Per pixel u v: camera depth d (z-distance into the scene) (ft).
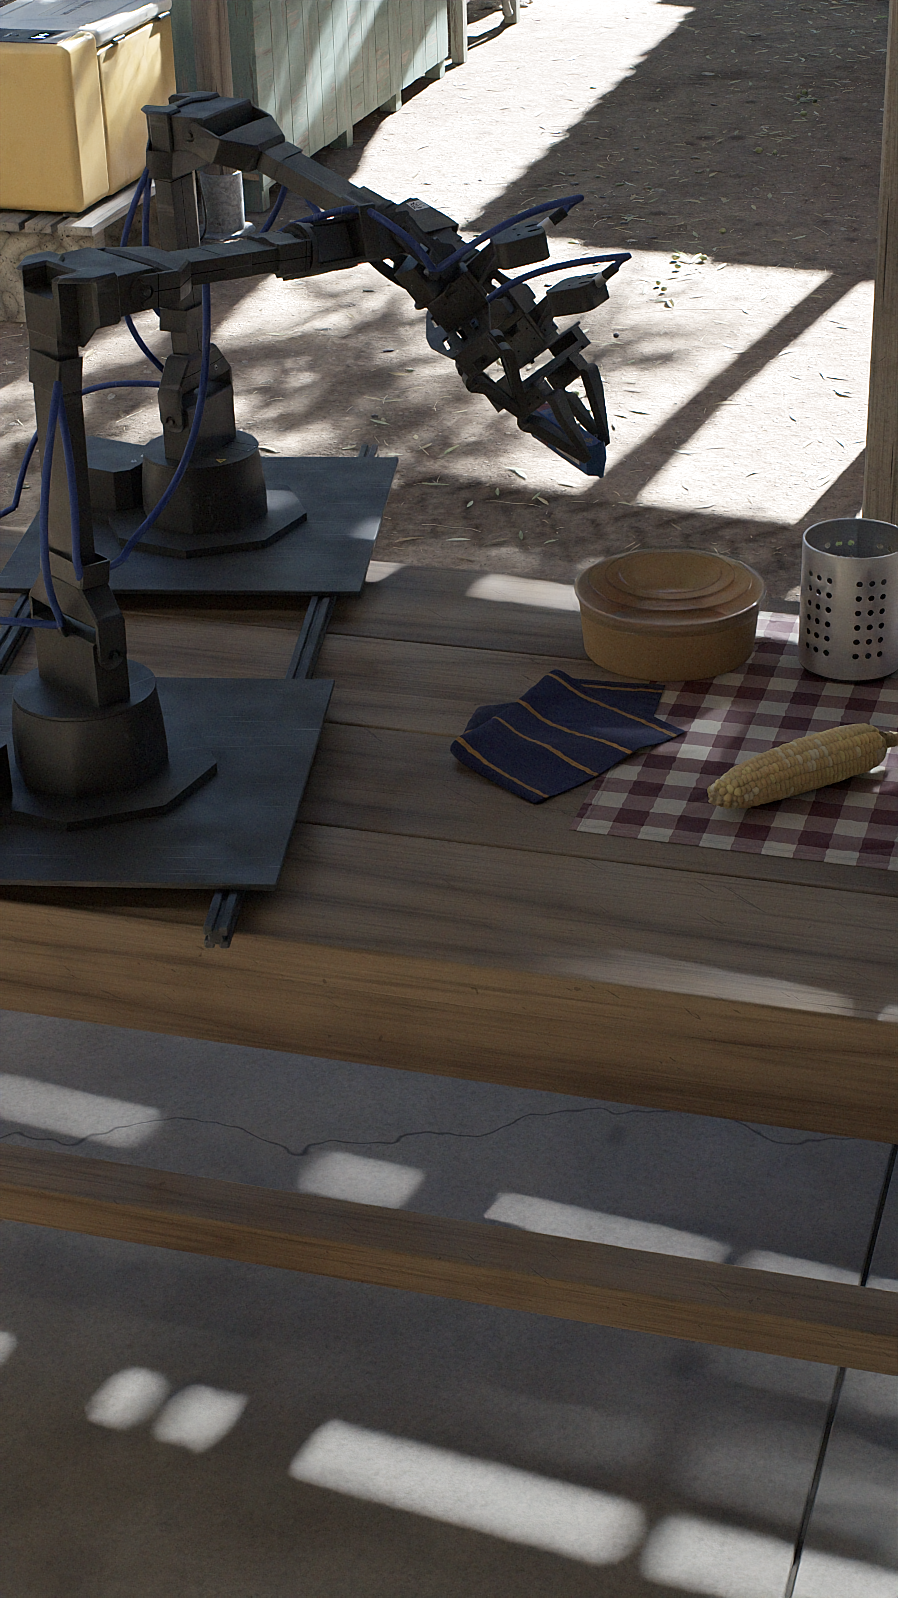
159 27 20.258
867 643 7.984
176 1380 8.895
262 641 8.140
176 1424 8.695
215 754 7.251
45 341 6.554
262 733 7.362
